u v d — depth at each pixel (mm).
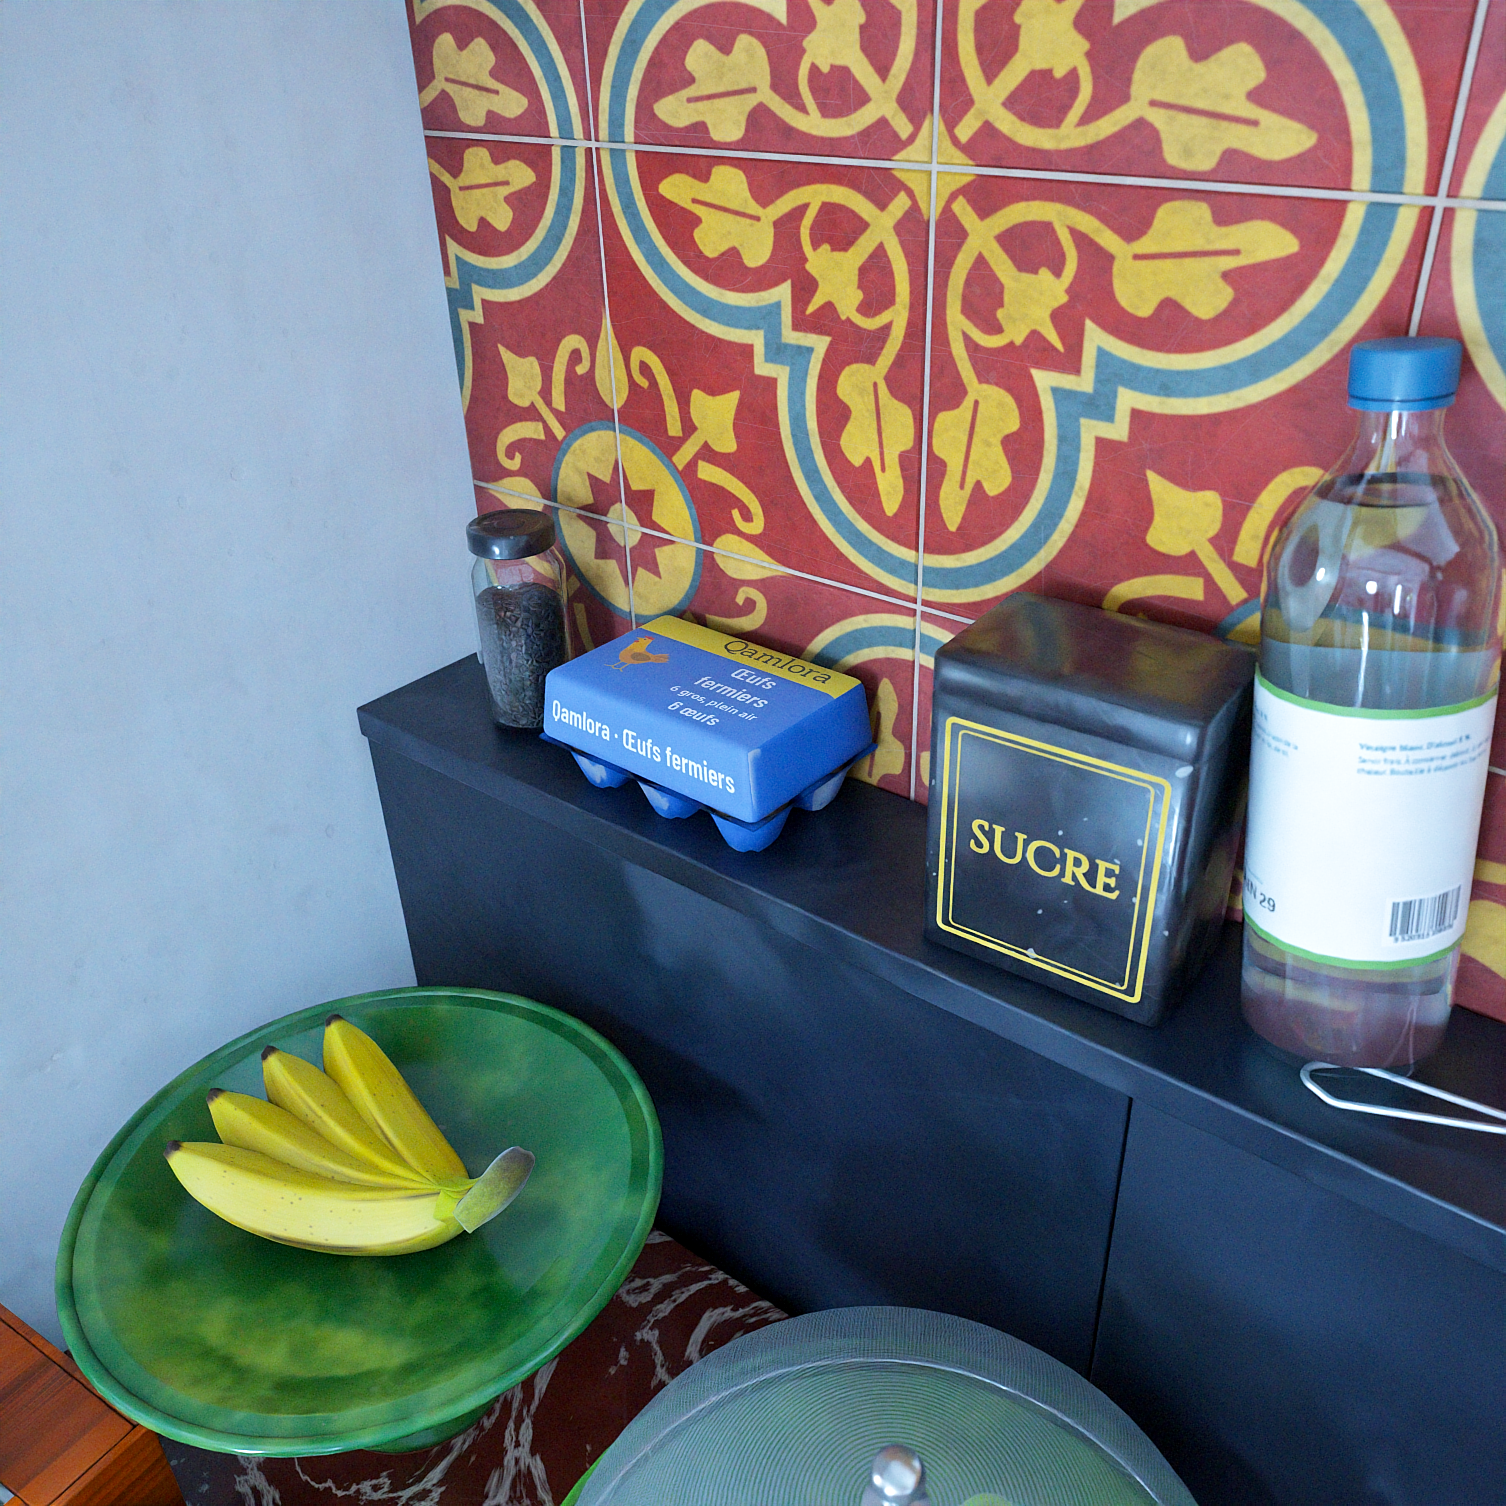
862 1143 693
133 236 645
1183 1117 542
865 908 640
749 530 716
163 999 789
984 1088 616
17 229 605
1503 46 425
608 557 797
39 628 667
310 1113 709
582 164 685
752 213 631
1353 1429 559
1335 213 475
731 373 679
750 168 621
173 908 776
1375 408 443
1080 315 550
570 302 730
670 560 765
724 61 606
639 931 742
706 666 708
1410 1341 521
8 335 616
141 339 663
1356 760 467
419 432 809
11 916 701
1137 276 528
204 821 774
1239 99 479
